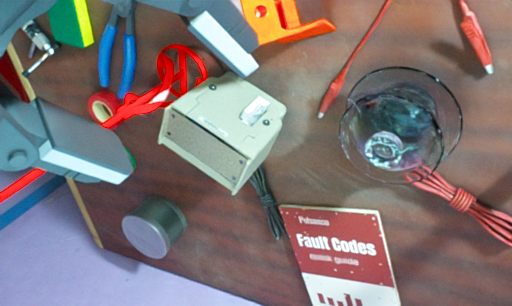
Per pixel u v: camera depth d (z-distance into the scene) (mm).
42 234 1155
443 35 447
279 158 639
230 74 589
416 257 614
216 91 559
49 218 1208
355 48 498
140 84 697
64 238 1128
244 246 788
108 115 776
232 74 590
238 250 803
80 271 1022
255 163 540
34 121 143
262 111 557
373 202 599
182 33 604
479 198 522
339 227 642
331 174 609
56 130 147
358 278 679
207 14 132
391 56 483
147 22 623
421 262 614
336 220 637
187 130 526
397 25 463
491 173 499
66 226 1168
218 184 733
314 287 741
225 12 138
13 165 134
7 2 100
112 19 635
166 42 626
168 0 119
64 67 766
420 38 459
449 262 591
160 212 801
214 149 521
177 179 779
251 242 772
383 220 607
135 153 798
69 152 145
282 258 754
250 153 509
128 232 829
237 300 886
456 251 576
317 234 671
